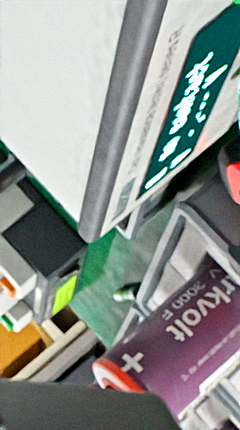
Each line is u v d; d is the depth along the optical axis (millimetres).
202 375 615
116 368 608
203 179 716
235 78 426
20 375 4451
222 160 542
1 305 1098
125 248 947
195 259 648
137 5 294
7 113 460
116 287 1051
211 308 616
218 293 620
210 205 603
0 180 912
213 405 828
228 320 616
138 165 424
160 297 752
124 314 1093
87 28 337
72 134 413
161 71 341
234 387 755
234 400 772
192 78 376
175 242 669
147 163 433
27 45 388
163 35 313
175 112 397
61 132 421
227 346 618
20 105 439
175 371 607
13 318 1145
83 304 1200
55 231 1030
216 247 599
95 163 405
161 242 664
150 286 748
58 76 384
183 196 763
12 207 1034
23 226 1029
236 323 617
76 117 397
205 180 714
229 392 769
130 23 305
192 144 466
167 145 432
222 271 628
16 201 1036
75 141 415
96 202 437
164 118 394
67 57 366
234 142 545
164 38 316
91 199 438
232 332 617
